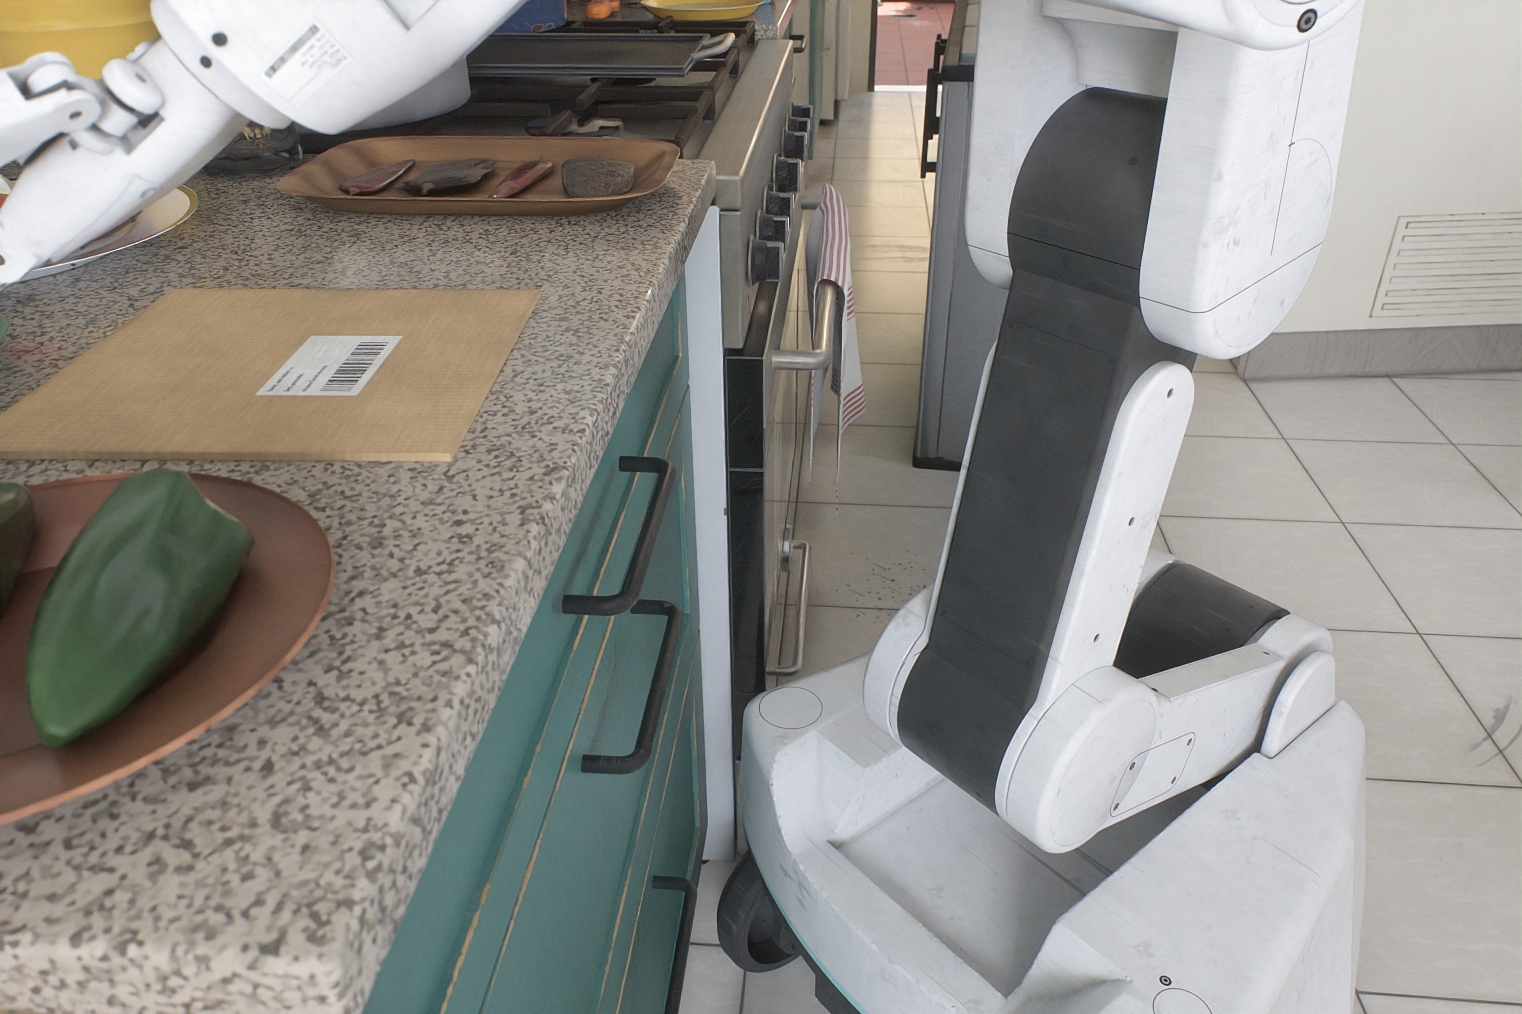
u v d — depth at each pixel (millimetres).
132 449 496
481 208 801
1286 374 2695
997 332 2179
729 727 1301
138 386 554
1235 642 1111
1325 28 480
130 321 629
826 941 1029
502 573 418
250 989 280
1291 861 970
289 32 352
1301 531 2130
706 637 1236
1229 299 713
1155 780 973
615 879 818
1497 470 2324
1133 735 899
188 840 308
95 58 837
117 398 542
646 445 854
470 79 1413
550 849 601
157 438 505
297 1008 282
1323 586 1974
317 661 374
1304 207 729
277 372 567
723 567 1186
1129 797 949
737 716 1291
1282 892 942
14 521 395
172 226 728
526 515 453
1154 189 687
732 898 1224
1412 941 1344
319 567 390
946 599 909
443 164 888
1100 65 751
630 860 854
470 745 370
